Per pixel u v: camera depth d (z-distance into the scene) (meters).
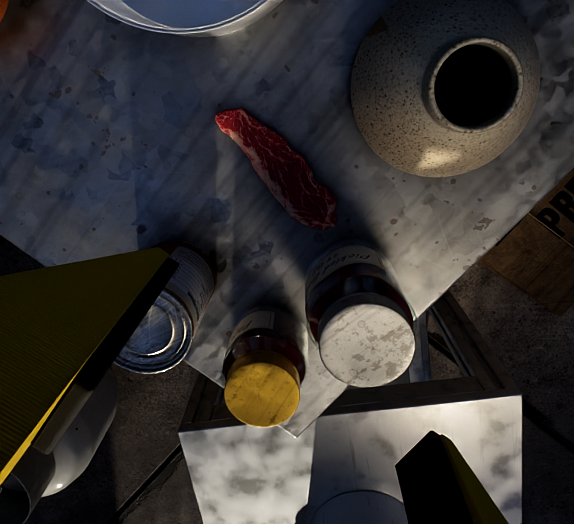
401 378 1.125
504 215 0.462
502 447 0.645
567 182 1.186
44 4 0.420
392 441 0.648
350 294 0.370
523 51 0.365
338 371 0.371
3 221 0.483
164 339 0.393
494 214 0.462
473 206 0.460
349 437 0.649
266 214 0.470
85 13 0.421
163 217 0.475
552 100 0.428
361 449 0.654
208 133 0.449
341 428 0.645
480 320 1.346
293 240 0.477
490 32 0.348
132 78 0.436
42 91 0.443
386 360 0.366
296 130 0.445
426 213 0.464
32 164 0.464
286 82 0.432
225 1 0.409
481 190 0.455
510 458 0.650
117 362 0.398
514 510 0.677
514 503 0.673
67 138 0.455
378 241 0.474
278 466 0.668
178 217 0.475
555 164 0.445
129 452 1.530
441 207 0.462
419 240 0.473
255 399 0.419
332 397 0.531
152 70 0.434
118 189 0.468
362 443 0.651
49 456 1.102
